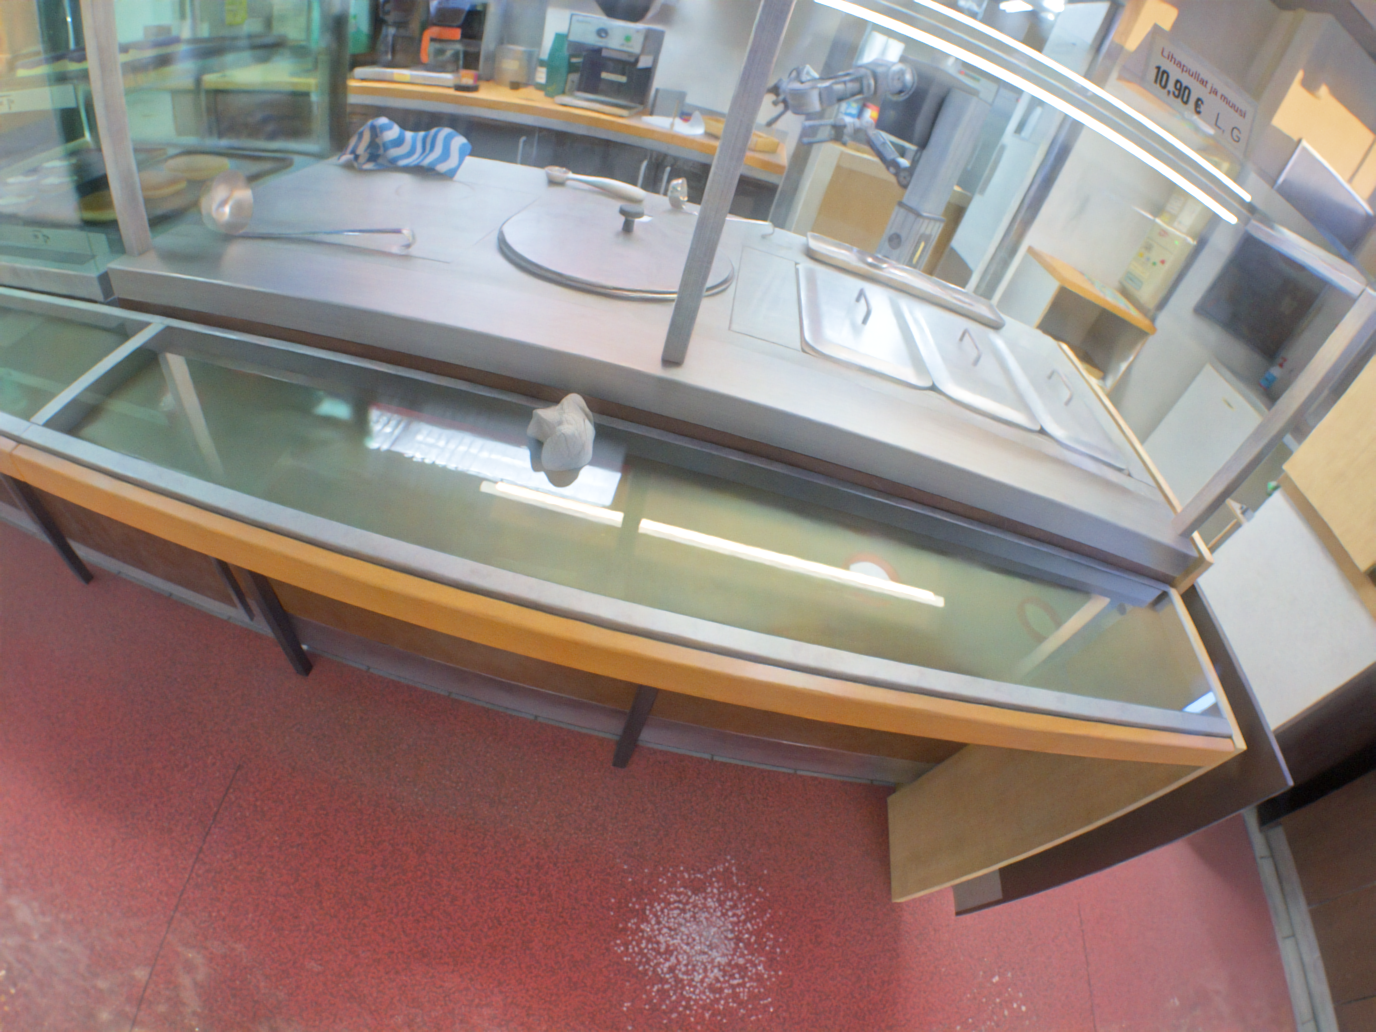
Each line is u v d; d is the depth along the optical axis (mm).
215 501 372
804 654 439
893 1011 920
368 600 398
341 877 843
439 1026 725
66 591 950
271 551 372
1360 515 937
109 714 839
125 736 829
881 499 603
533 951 867
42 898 558
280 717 999
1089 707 476
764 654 430
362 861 877
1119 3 1523
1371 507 908
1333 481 1027
